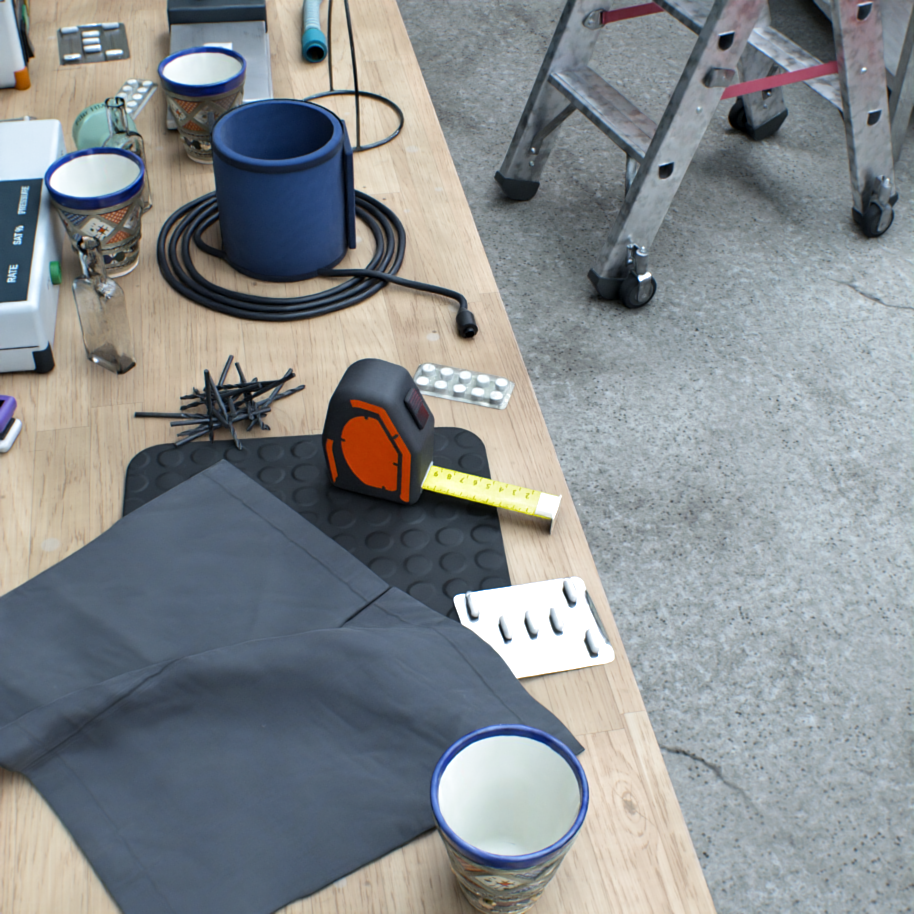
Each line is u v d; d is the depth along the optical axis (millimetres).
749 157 3088
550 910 773
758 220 2898
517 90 3289
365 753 843
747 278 2741
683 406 2446
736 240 2840
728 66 2423
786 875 1763
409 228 1276
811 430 2407
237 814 810
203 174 1337
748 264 2777
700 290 2706
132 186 1144
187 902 767
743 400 2462
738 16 2360
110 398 1089
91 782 824
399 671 863
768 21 2926
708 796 1850
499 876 707
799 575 2152
